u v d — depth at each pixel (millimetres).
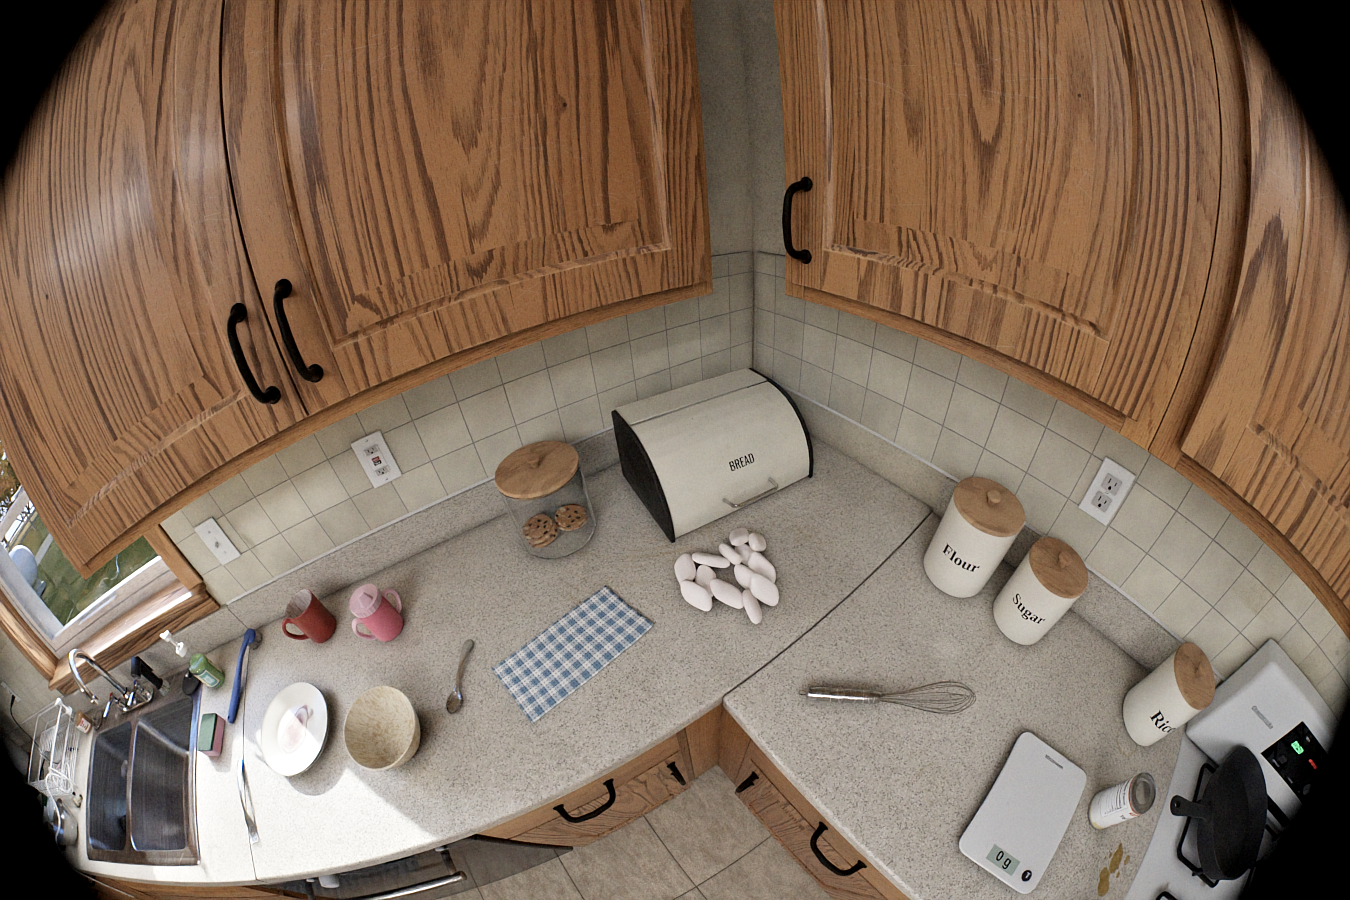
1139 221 141
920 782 378
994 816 287
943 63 212
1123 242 167
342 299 318
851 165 371
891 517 796
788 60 343
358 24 165
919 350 694
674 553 784
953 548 582
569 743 494
